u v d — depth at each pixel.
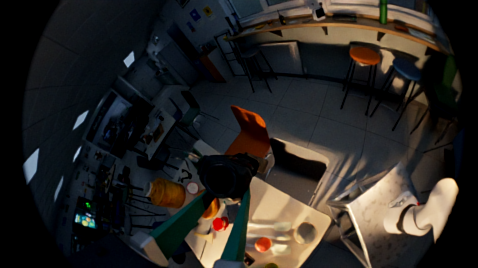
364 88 1.271
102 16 0.563
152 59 5.840
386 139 0.851
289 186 0.844
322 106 1.513
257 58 2.099
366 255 0.195
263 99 2.107
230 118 2.230
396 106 0.886
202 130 2.432
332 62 1.366
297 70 1.819
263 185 0.663
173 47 3.203
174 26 2.383
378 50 0.704
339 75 1.451
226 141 1.980
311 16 0.995
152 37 3.403
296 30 1.297
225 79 2.922
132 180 2.991
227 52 2.385
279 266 0.364
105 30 0.865
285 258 0.382
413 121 0.657
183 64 3.682
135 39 2.497
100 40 0.934
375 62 0.645
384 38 0.586
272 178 0.937
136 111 4.395
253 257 0.441
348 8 0.642
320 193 1.016
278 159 0.913
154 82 7.151
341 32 0.935
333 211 0.770
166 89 6.333
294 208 0.519
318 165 0.623
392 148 0.766
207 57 2.385
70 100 0.968
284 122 1.677
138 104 5.282
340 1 0.679
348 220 0.722
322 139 1.300
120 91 4.600
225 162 0.118
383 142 0.863
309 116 1.537
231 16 1.652
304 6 0.971
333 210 0.774
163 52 3.037
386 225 0.206
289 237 0.438
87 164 4.194
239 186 0.113
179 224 0.069
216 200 0.692
